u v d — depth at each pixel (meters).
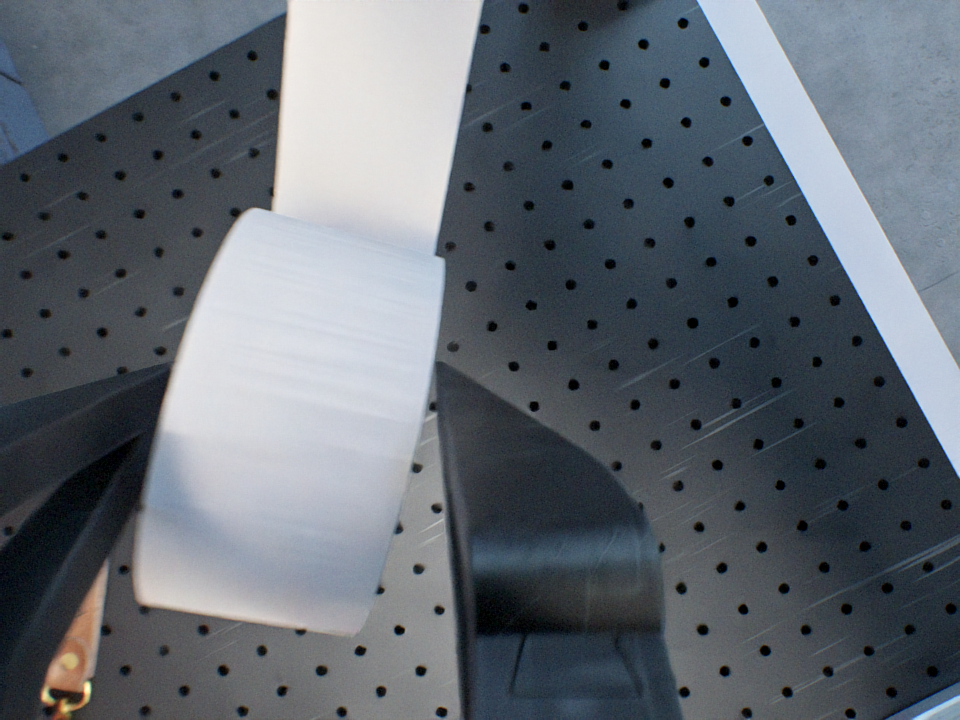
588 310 0.404
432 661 0.402
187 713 0.406
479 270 0.407
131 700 0.407
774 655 0.395
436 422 0.405
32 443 0.101
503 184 0.408
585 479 0.086
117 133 0.416
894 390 0.397
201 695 0.406
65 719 0.402
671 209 0.404
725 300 0.401
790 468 0.398
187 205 0.414
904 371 0.400
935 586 0.393
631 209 0.405
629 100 0.406
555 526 0.074
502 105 0.409
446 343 0.406
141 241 0.414
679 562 0.399
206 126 0.415
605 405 0.402
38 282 0.416
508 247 0.407
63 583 0.110
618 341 0.403
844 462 0.397
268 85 0.414
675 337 0.402
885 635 0.393
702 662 0.397
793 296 0.400
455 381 0.129
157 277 0.413
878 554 0.395
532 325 0.405
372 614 0.404
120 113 0.417
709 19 0.409
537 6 0.410
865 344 0.398
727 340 0.401
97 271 0.415
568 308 0.404
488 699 0.066
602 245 0.405
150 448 0.133
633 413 0.402
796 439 0.398
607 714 0.065
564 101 0.408
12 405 0.111
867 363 0.398
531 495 0.082
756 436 0.399
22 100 1.101
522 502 0.080
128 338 0.413
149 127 0.416
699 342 0.401
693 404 0.401
